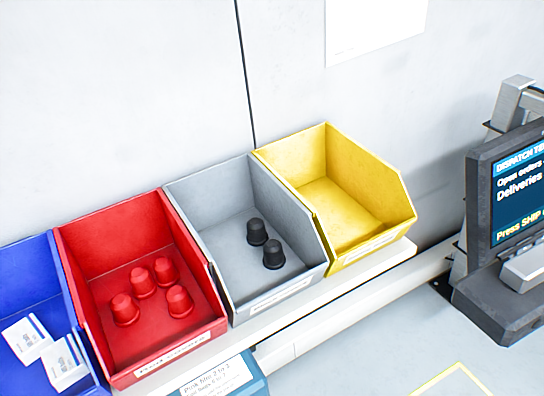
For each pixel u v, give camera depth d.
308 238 0.655
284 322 0.649
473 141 1.102
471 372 1.048
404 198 0.684
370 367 1.073
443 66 0.900
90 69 0.570
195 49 0.623
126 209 0.691
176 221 0.637
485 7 0.870
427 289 1.225
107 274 0.735
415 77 0.877
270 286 0.685
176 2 0.578
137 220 0.712
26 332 0.637
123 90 0.604
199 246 0.596
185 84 0.643
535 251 0.548
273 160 0.789
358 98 0.830
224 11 0.615
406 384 1.037
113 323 0.662
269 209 0.761
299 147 0.804
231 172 0.755
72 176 0.633
